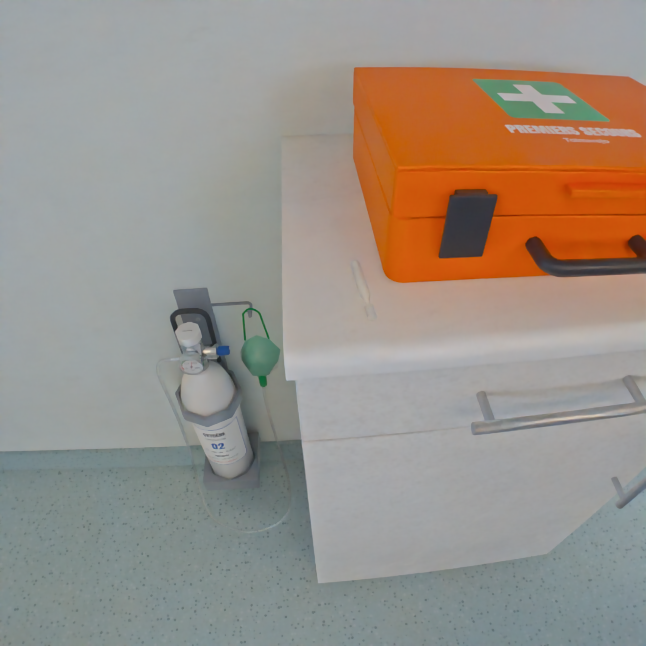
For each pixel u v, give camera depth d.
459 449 0.496
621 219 0.347
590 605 0.929
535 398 0.435
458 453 0.503
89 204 0.635
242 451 0.963
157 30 0.482
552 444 0.515
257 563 1.014
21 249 0.676
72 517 1.077
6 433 1.048
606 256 0.376
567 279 0.388
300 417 0.420
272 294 0.795
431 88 0.422
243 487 1.025
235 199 0.656
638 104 0.418
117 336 0.836
